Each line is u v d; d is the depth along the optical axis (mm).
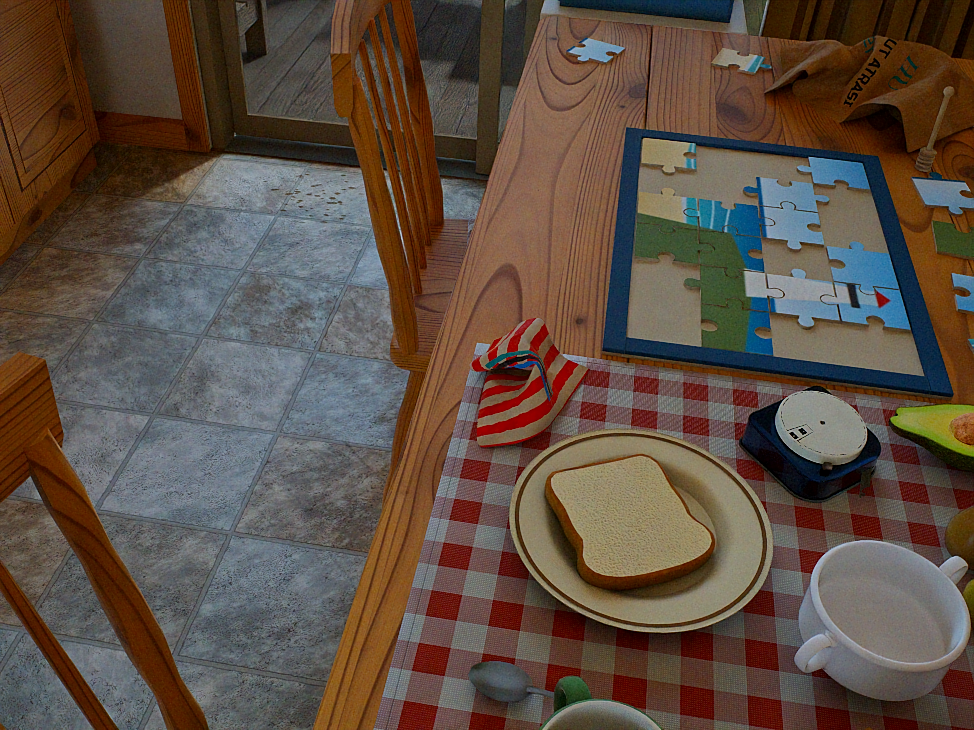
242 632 1533
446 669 648
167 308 2164
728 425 840
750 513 739
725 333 929
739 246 1047
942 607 640
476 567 713
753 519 735
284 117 2731
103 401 1925
